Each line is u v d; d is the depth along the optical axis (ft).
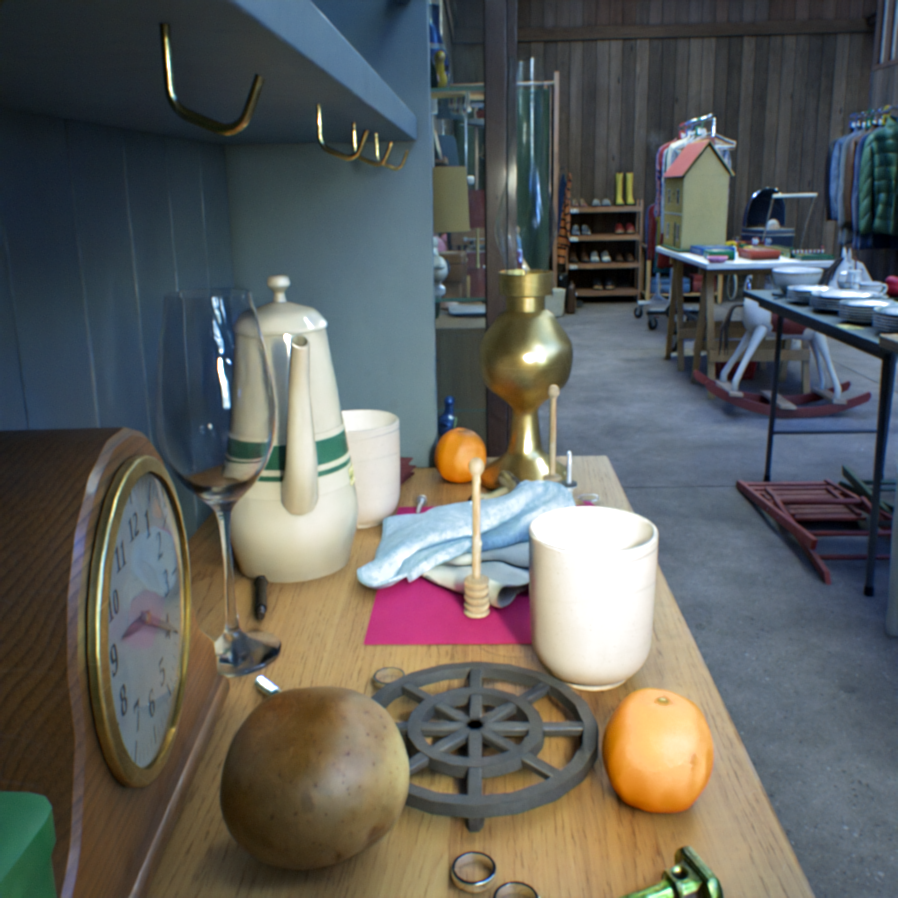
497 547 2.606
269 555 2.509
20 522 1.231
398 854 1.496
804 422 16.683
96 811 1.251
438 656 2.126
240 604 2.418
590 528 2.110
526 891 1.401
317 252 3.386
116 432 1.394
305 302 3.431
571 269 34.666
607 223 34.225
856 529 11.530
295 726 1.420
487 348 3.179
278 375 2.441
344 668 2.082
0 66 1.207
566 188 30.844
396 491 2.954
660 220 27.613
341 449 2.573
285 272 3.407
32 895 0.912
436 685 2.002
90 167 2.162
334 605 2.400
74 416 2.066
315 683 2.022
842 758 6.976
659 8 32.441
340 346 3.466
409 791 1.570
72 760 1.203
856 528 11.563
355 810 1.365
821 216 33.924
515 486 3.022
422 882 1.434
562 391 19.641
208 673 1.865
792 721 7.467
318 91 1.596
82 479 1.272
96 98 1.628
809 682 8.042
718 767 1.700
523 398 3.190
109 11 0.864
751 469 14.028
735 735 1.799
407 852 1.500
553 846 1.506
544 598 1.923
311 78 1.410
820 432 13.184
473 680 1.923
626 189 33.566
